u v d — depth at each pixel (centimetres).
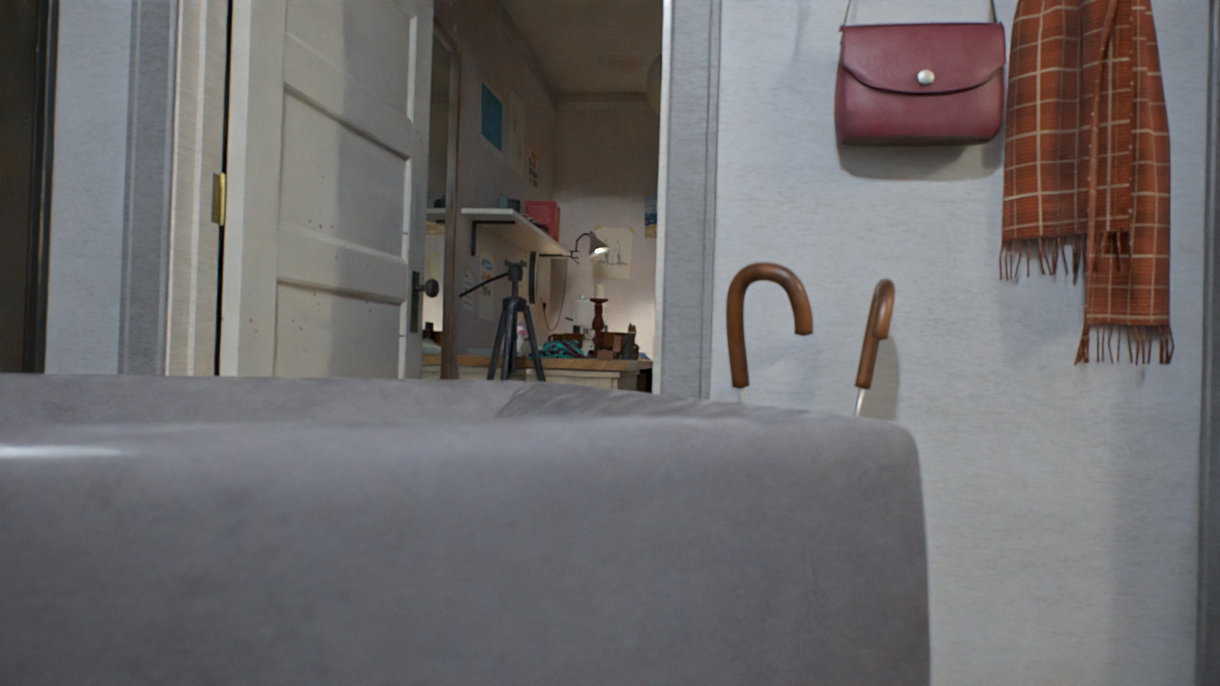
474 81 311.4
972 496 115.5
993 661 114.8
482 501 37.2
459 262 299.4
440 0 271.4
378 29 193.1
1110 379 113.6
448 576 36.4
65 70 134.0
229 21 155.6
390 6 198.9
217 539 32.3
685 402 70.2
